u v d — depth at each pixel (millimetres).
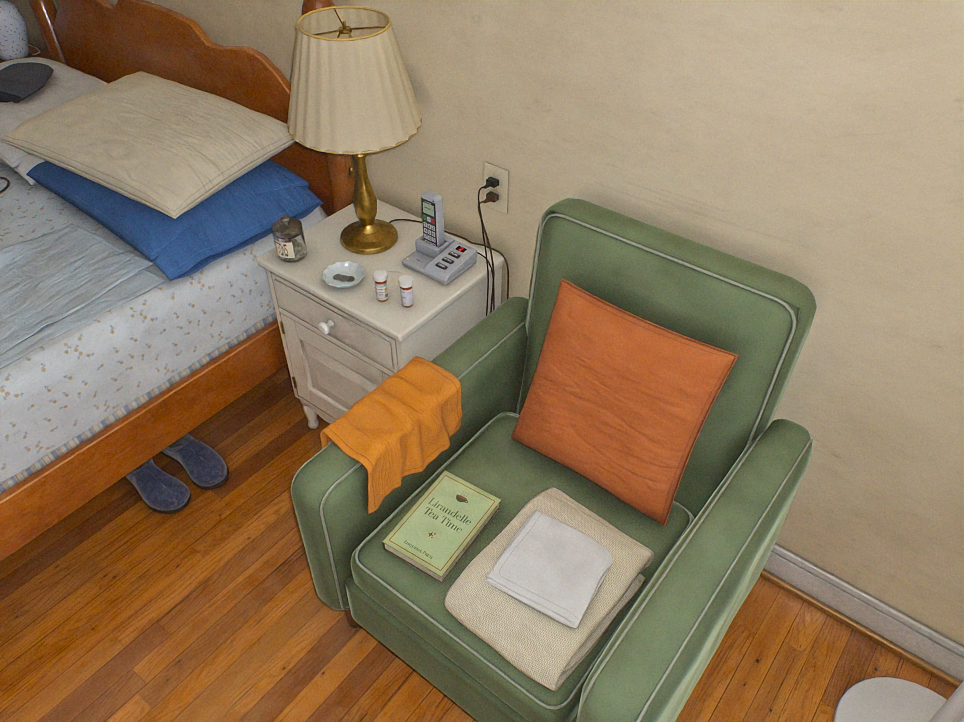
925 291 1323
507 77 1631
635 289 1519
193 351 1931
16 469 1676
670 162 1494
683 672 1194
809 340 1513
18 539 1729
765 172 1385
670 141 1470
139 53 2367
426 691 1715
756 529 1355
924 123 1188
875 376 1467
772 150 1356
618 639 1202
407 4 1697
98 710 1690
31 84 2290
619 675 1145
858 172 1285
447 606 1378
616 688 1132
